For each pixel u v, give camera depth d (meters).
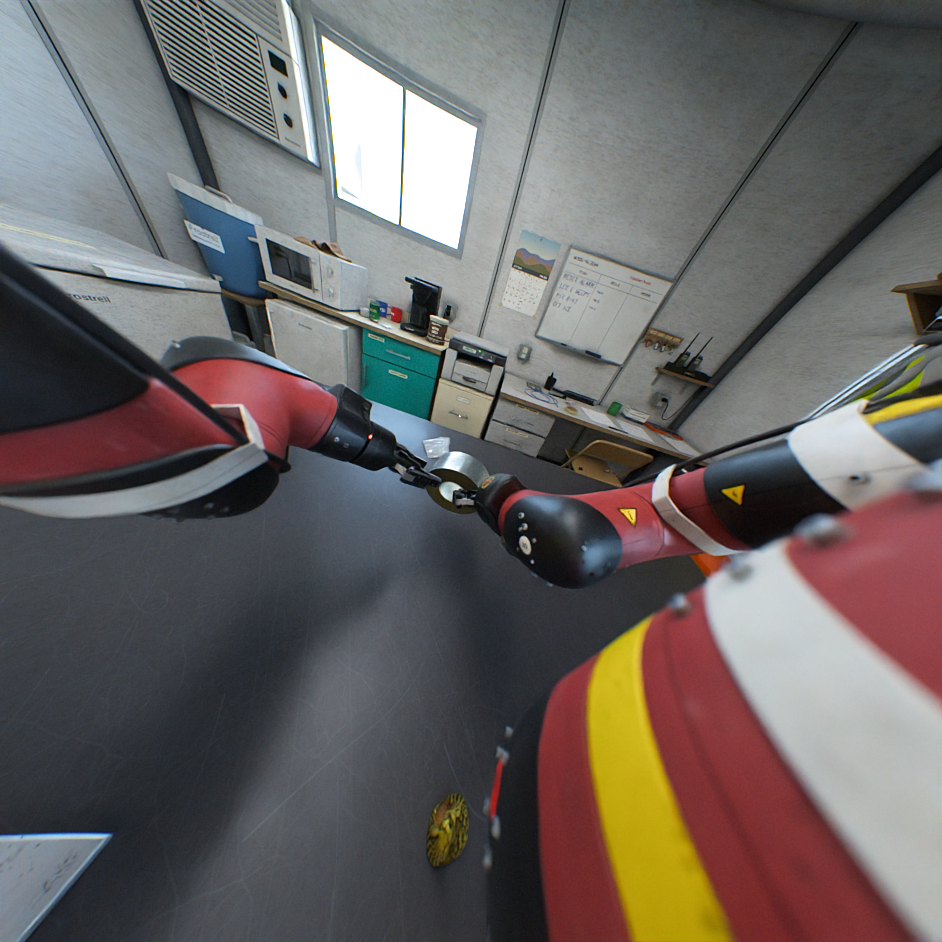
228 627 0.420
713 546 0.244
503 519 0.313
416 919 0.302
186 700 0.361
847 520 0.062
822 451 0.175
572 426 2.358
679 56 1.379
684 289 1.753
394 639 0.462
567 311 1.885
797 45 1.359
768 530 0.200
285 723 0.361
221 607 0.437
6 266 0.104
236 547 0.513
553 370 2.125
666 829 0.064
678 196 1.561
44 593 0.417
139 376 0.138
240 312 2.205
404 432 1.046
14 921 0.273
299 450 0.780
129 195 1.602
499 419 1.797
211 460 0.170
